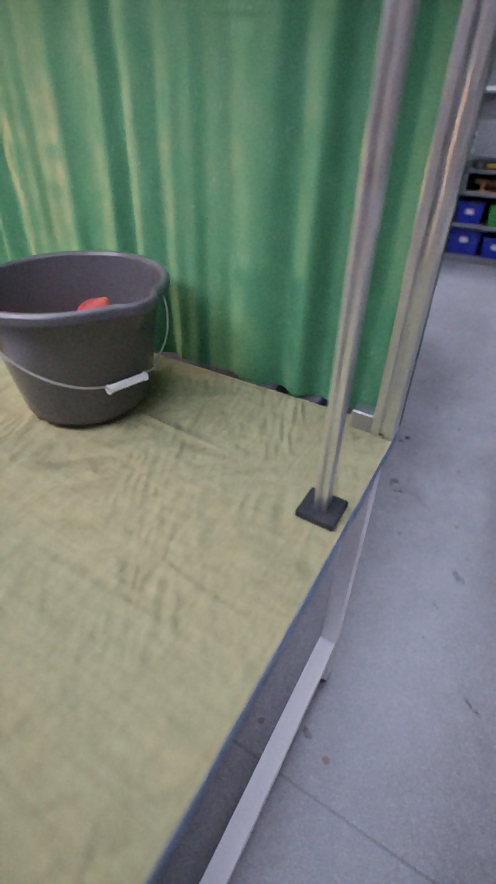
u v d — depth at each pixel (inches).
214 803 43.39
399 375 29.86
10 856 14.67
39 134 38.83
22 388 31.74
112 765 16.72
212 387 38.28
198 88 29.98
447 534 70.28
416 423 93.95
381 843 41.12
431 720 49.30
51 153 39.10
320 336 34.53
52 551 24.52
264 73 27.12
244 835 34.89
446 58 22.85
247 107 28.66
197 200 33.95
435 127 22.56
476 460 84.56
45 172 40.64
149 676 19.30
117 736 17.48
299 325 34.01
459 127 22.04
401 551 67.62
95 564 23.88
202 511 26.97
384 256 29.27
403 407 32.45
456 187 23.72
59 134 37.38
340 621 45.11
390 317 30.70
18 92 37.70
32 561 23.99
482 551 67.68
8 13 34.70
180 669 19.54
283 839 41.31
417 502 75.77
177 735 17.52
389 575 64.23
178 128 31.90
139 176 35.21
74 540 25.14
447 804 43.43
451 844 41.07
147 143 33.70
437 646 55.95
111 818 15.49
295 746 47.25
